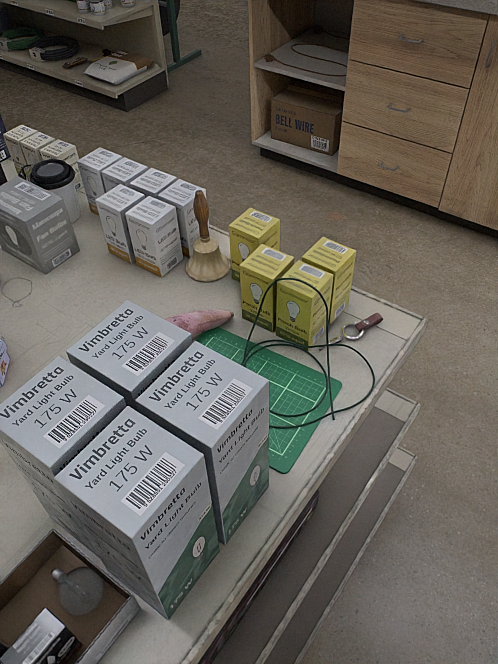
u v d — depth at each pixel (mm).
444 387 1871
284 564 1003
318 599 1291
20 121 3223
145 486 486
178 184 999
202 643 603
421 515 1575
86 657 564
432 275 2245
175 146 2985
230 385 557
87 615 624
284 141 2765
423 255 2329
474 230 2432
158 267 991
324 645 1361
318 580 1320
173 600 607
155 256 974
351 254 856
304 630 1248
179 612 627
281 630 932
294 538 1026
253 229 905
